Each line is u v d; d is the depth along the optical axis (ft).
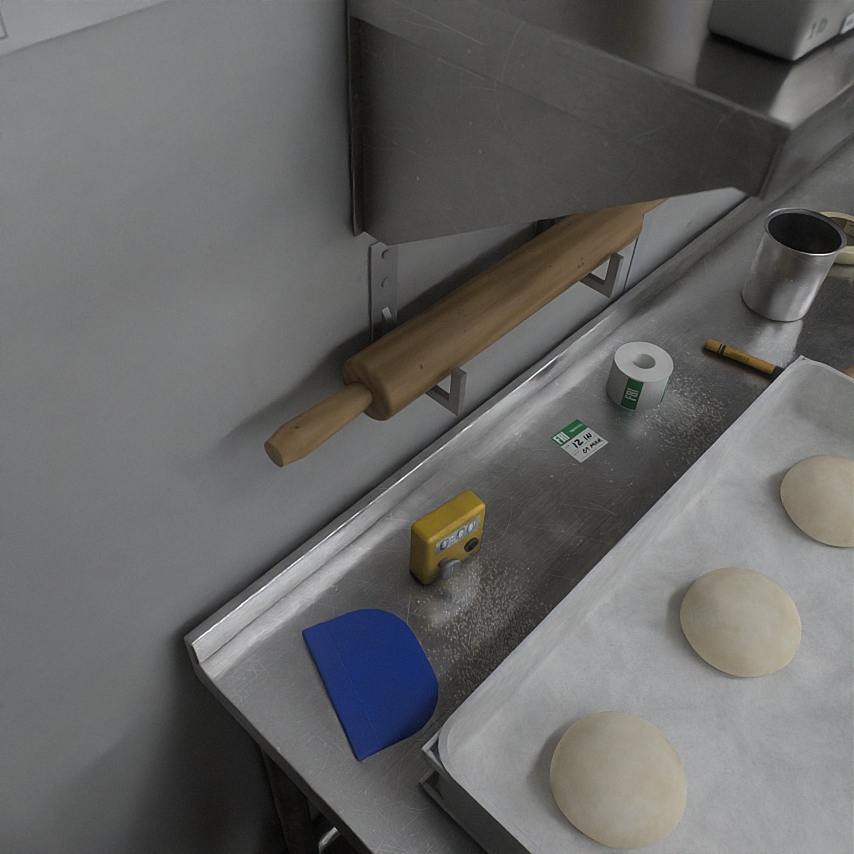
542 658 2.632
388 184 2.038
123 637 2.415
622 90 1.422
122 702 2.595
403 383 2.309
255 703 2.559
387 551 2.947
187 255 1.828
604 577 2.671
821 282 3.751
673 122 1.388
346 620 2.751
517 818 2.334
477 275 2.603
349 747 2.479
